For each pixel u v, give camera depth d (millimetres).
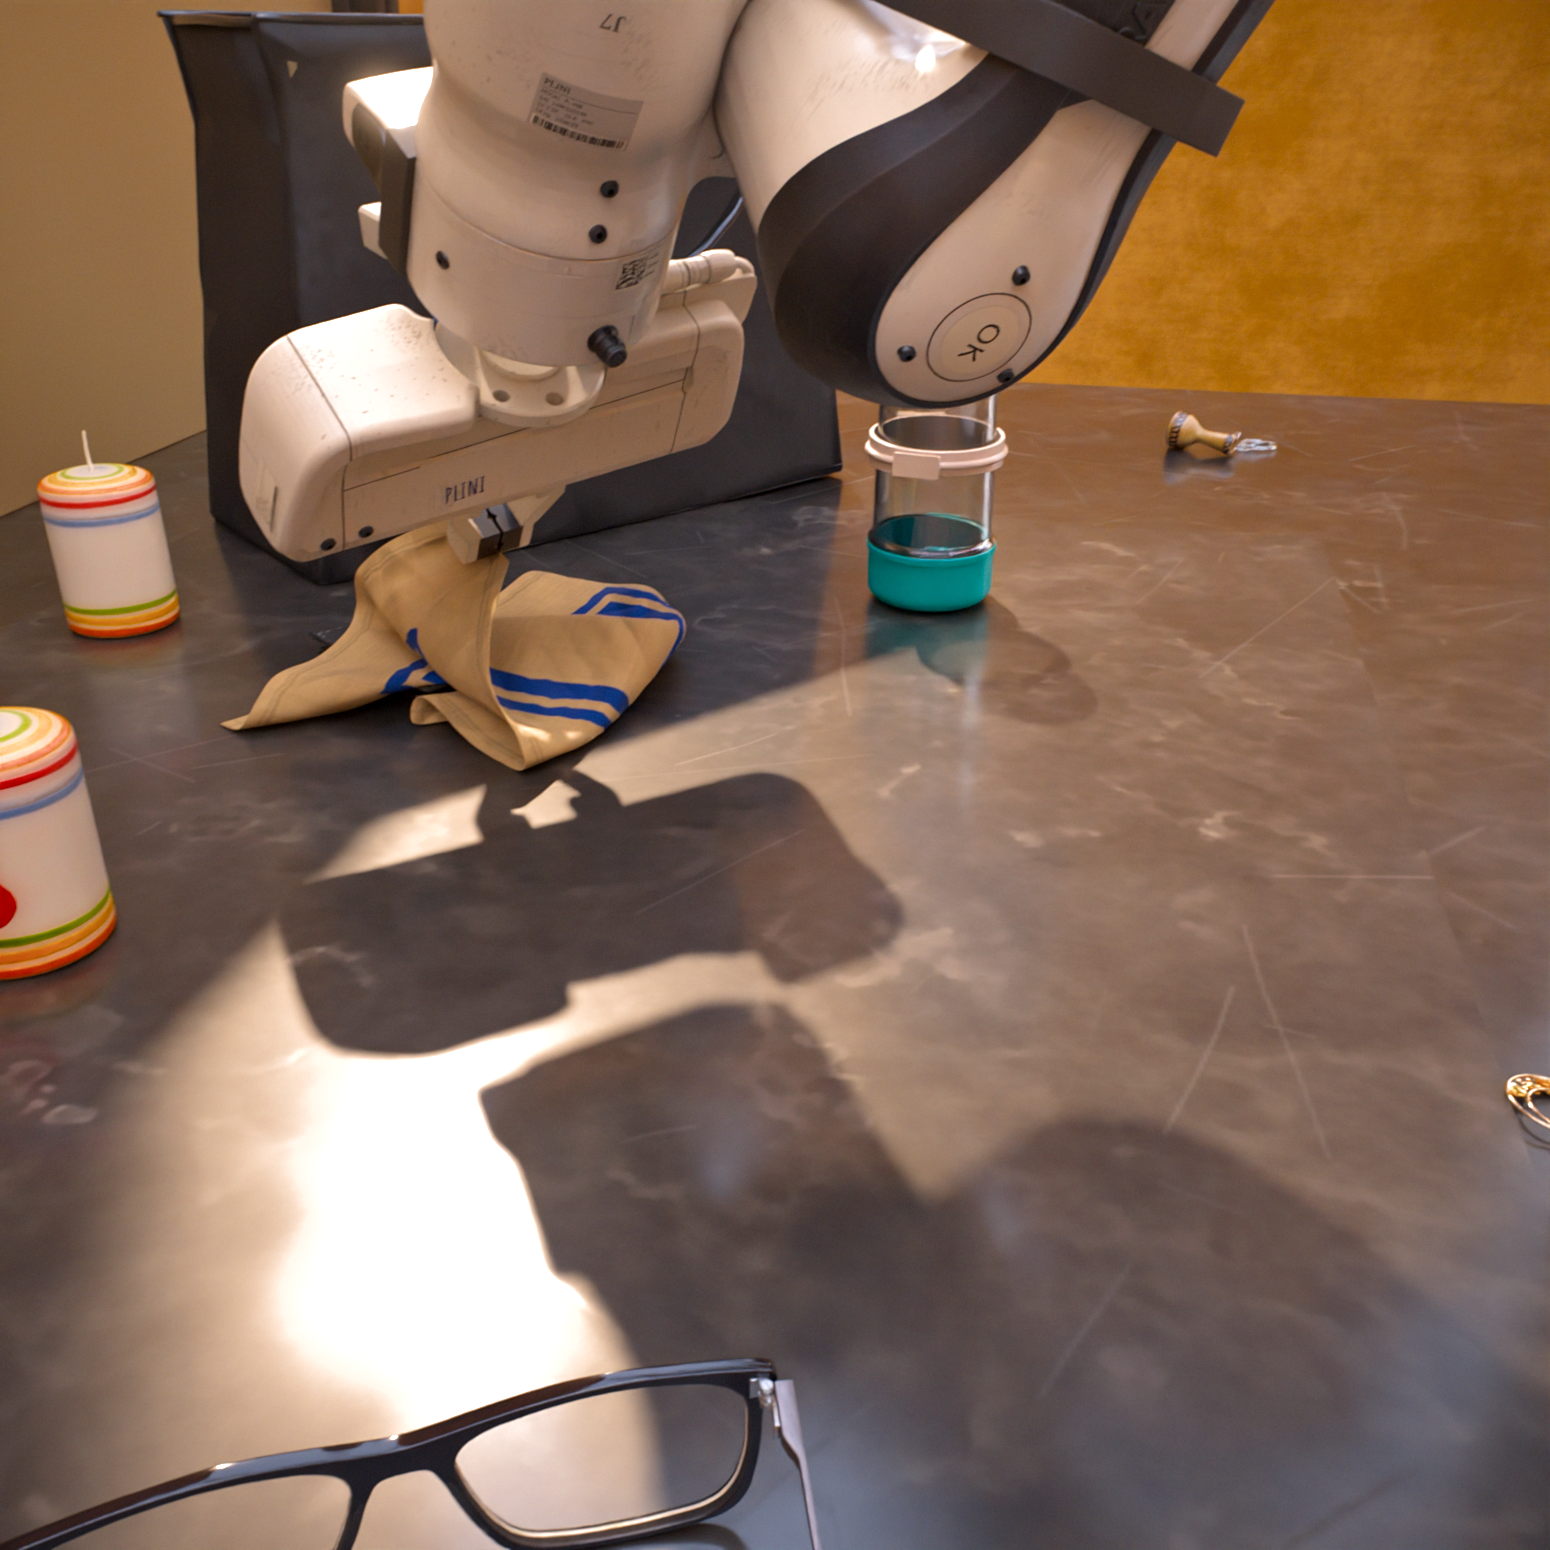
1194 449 1056
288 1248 365
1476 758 615
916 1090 419
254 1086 420
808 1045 437
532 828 554
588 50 409
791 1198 381
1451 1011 454
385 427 508
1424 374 3460
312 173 725
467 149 449
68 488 689
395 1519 300
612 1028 444
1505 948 490
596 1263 361
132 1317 347
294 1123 406
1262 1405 326
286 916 499
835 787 584
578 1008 453
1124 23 366
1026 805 572
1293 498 948
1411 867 531
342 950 481
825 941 486
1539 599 783
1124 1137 402
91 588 706
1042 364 3641
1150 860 534
